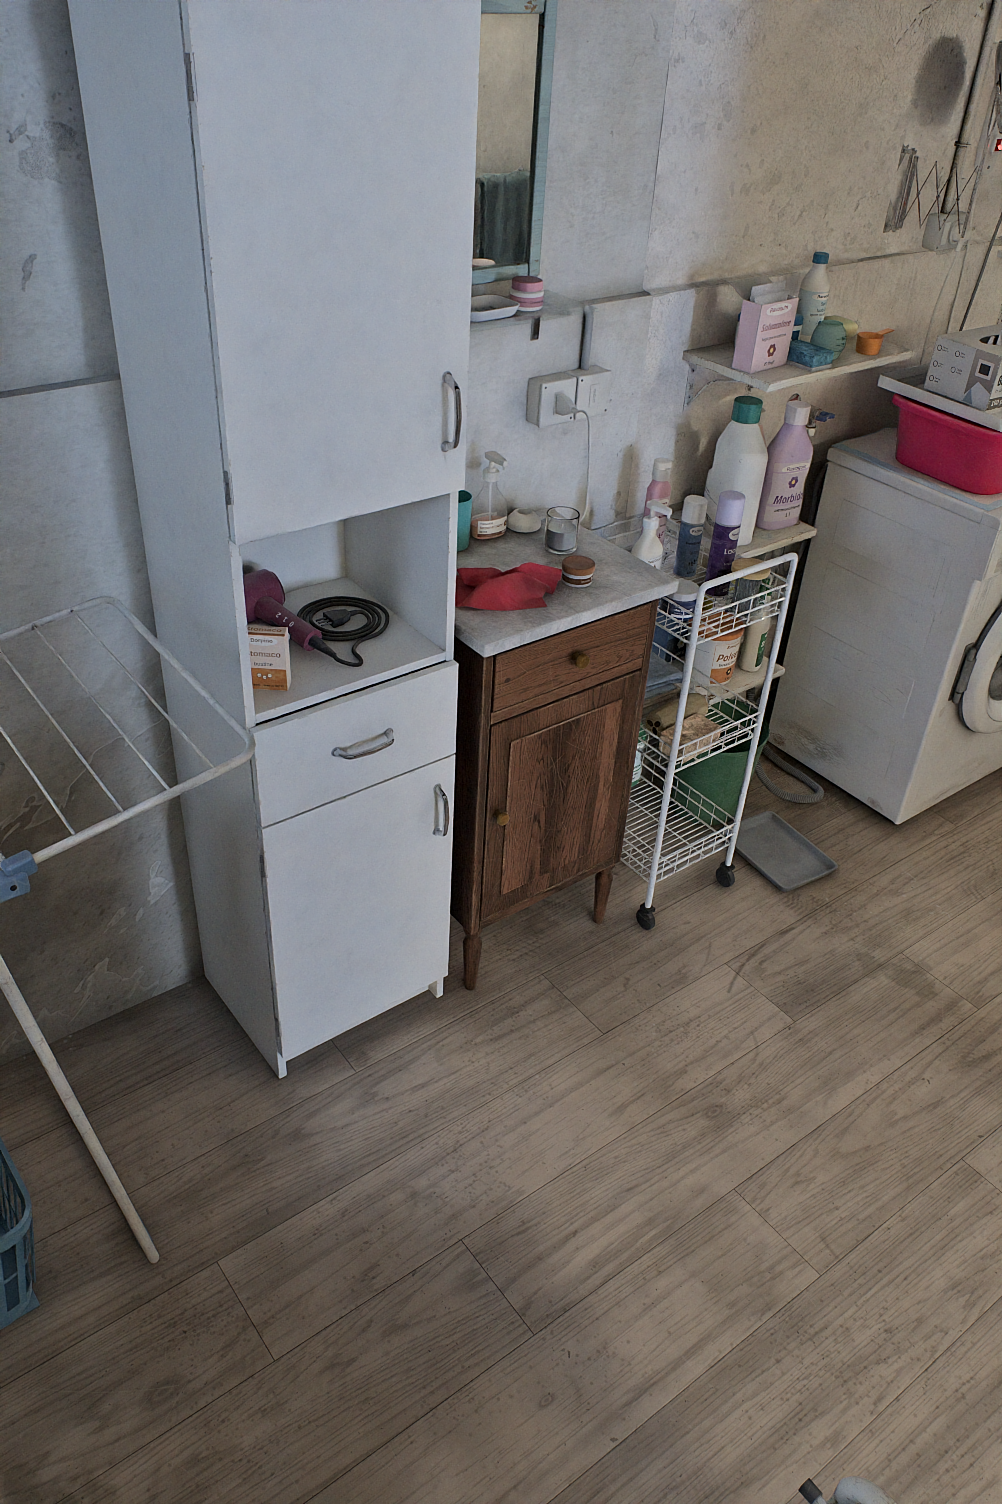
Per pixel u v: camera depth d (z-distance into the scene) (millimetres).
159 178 1367
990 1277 1945
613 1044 2315
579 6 1868
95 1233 1934
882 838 2891
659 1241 1970
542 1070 2254
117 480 1765
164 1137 2091
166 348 1513
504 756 2075
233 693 1729
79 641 1859
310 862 1935
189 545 1678
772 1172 2091
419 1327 1830
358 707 1825
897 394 2576
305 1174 2043
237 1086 2189
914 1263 1960
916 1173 2104
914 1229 2012
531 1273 1913
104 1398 1721
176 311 1450
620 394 2308
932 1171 2109
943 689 2678
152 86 1305
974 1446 1724
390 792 1968
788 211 2382
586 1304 1874
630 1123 2163
